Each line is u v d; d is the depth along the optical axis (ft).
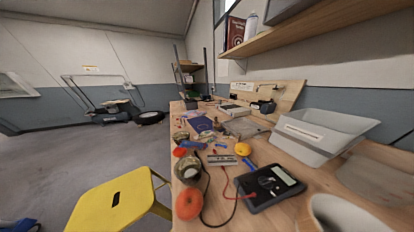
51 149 4.874
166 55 7.335
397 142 0.961
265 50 1.814
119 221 1.106
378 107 1.003
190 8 4.515
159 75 7.843
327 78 1.270
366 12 0.817
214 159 1.070
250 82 2.326
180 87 8.965
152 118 7.112
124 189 1.437
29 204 2.640
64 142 5.436
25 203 2.665
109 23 5.477
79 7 4.281
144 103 8.460
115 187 1.468
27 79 5.524
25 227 1.921
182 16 5.054
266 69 2.005
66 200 2.709
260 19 1.848
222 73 3.596
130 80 7.308
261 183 0.755
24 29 4.722
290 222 0.632
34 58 5.253
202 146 1.241
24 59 5.153
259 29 1.916
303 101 1.574
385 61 0.911
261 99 2.165
